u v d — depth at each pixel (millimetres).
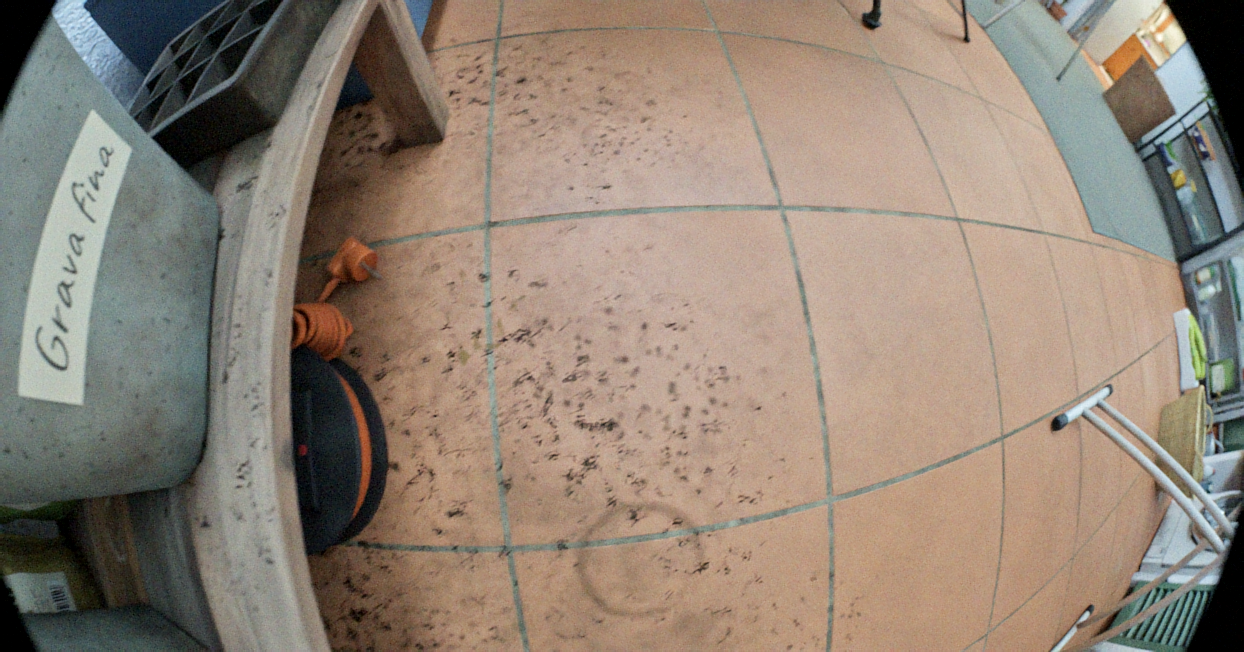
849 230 443
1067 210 506
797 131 469
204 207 138
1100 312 461
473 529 366
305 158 168
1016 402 411
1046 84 632
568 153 446
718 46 496
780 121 470
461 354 396
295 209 164
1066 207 507
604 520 374
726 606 359
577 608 355
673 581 363
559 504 375
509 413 390
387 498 367
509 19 496
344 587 343
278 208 158
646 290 417
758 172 451
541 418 390
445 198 431
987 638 337
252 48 124
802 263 431
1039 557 362
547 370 399
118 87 172
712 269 425
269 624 119
